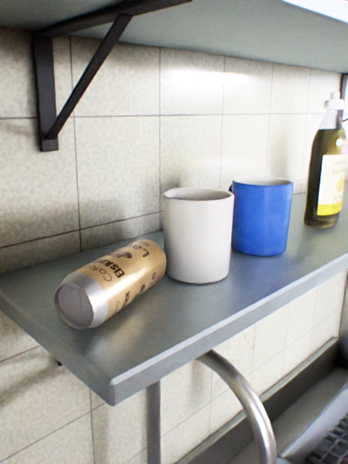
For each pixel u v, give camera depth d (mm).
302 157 935
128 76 564
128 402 700
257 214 526
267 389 1057
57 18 395
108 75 542
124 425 706
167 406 779
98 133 550
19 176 486
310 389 1204
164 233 468
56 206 529
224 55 678
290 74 834
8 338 520
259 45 568
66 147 521
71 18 396
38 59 464
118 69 550
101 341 347
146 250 423
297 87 862
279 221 530
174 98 630
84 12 372
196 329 366
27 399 558
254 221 530
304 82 877
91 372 312
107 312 352
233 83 718
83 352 331
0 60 444
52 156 511
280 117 841
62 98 504
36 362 556
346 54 653
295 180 935
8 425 545
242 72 729
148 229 649
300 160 932
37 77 468
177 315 390
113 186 585
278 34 483
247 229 538
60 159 519
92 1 333
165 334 357
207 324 374
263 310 423
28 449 576
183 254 450
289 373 1119
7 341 520
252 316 411
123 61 553
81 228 562
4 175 474
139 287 397
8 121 464
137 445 741
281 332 1044
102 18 370
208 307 406
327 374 1272
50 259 539
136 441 737
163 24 427
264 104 793
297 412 1112
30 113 480
